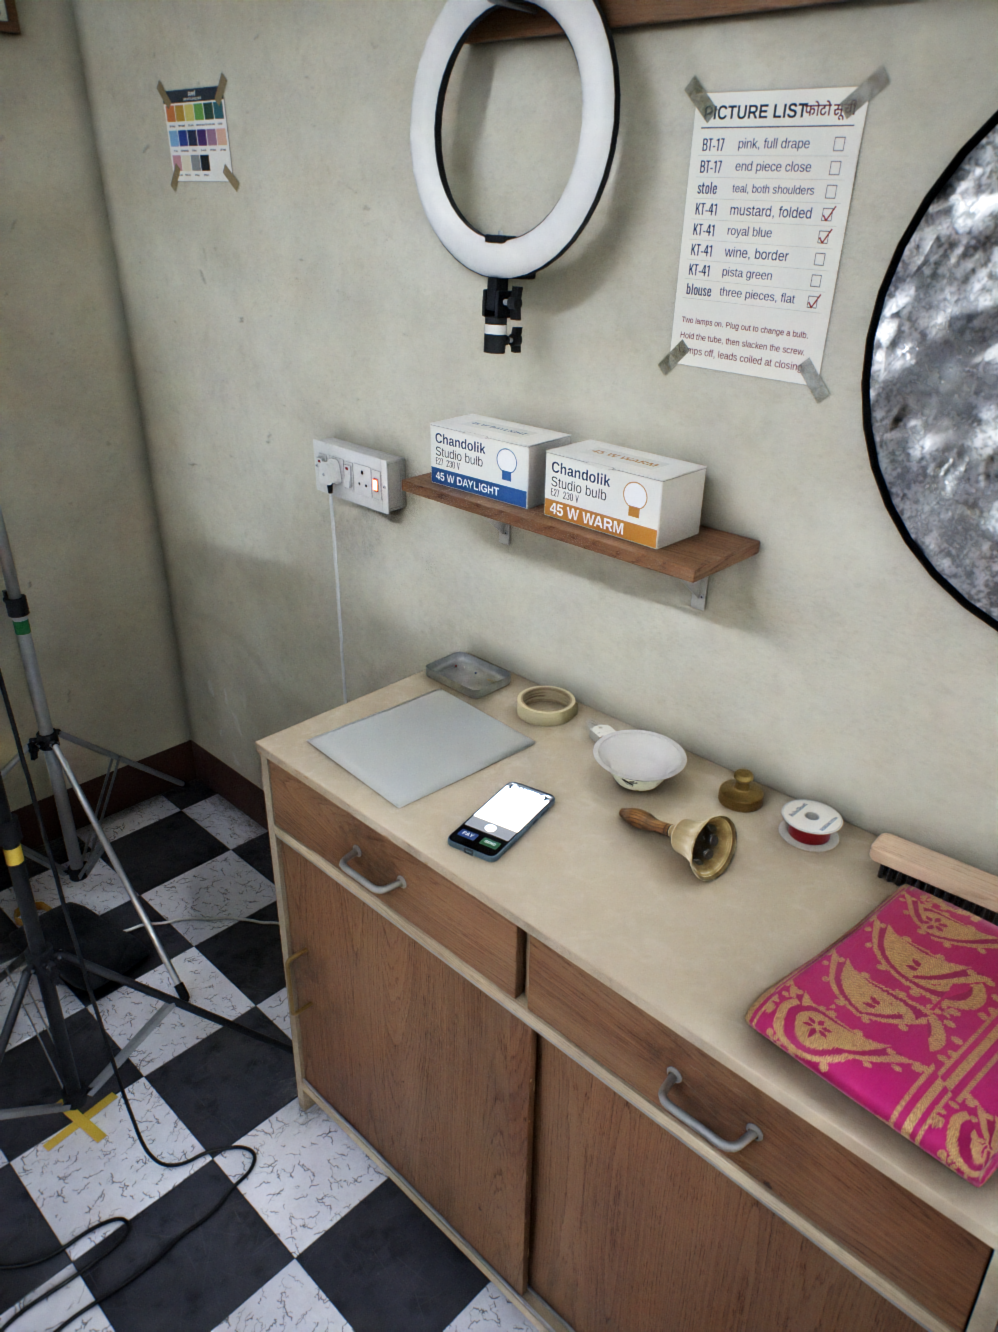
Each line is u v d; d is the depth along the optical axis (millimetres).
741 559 1243
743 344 1196
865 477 1143
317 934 1569
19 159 2013
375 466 1709
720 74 1116
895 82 996
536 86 1290
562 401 1425
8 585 1989
